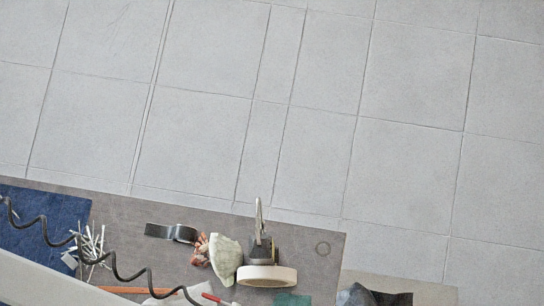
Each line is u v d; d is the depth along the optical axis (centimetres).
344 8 304.6
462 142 291.4
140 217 202.6
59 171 294.7
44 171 294.9
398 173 289.7
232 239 200.5
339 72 299.0
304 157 292.3
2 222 203.2
